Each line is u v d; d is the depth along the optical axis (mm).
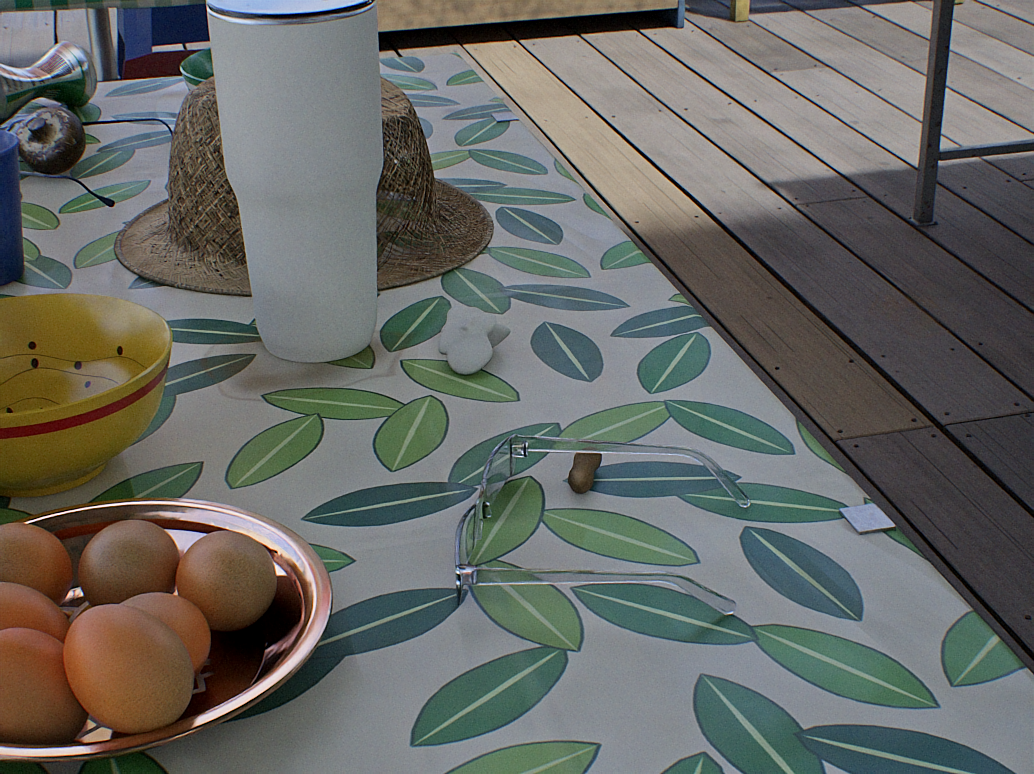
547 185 1295
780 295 2999
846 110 4050
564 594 763
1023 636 2009
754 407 936
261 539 765
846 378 2677
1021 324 2858
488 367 989
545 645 727
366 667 714
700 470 869
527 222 1218
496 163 1347
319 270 966
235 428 923
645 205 3452
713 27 4849
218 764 657
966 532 2233
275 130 920
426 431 915
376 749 663
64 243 1197
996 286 3028
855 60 4476
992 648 718
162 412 943
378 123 957
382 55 4632
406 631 739
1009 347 2773
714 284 3052
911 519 2268
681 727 672
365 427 921
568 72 4430
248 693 651
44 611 687
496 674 708
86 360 929
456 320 992
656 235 3290
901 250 3187
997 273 3068
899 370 2699
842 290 3010
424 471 873
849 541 801
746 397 948
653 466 874
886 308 2932
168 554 734
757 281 3061
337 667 715
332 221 954
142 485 866
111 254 1175
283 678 661
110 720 625
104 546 723
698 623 740
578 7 4735
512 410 937
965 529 2240
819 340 2815
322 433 915
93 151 1397
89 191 1249
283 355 1001
